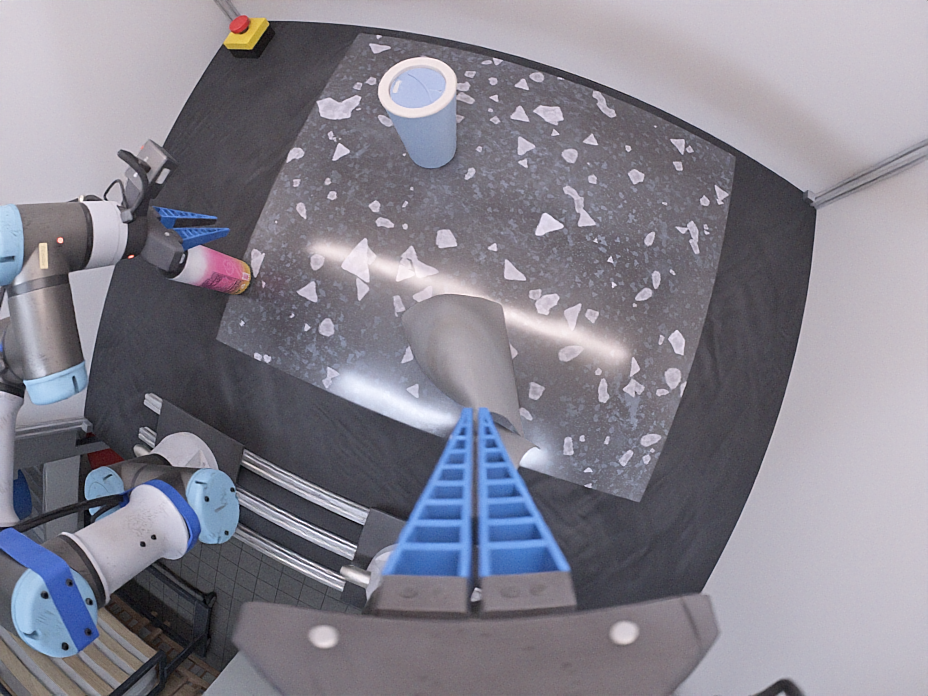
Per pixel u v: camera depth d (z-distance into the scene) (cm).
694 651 6.3
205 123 60.0
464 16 51.5
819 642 26.8
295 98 59.3
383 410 57.2
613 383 56.1
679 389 55.7
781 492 47.2
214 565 141.9
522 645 7.2
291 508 57.3
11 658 49.7
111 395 59.2
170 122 59.2
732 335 55.7
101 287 57.9
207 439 55.4
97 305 58.0
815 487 40.5
